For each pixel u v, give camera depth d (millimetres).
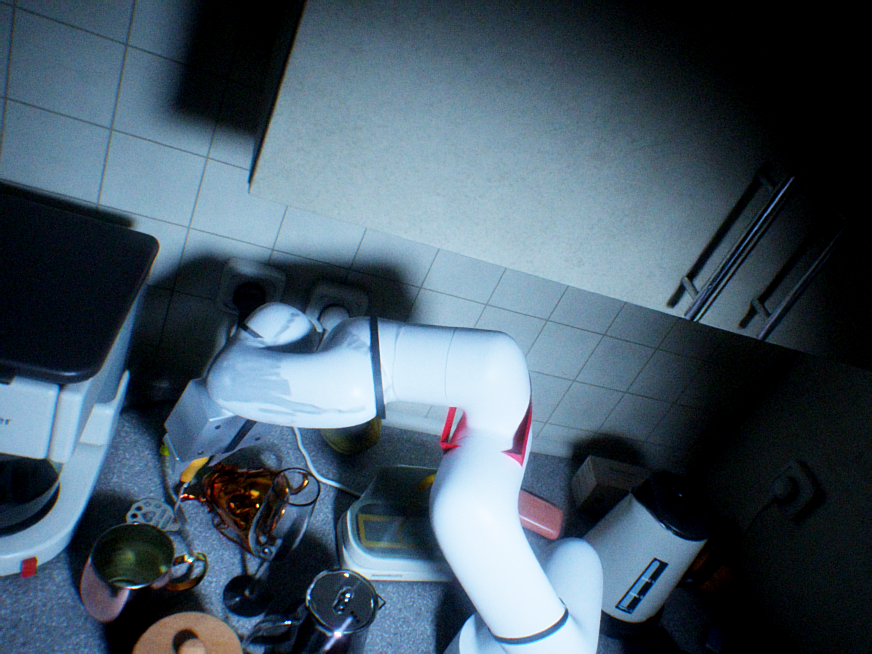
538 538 1213
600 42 591
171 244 997
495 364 696
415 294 1123
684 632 1192
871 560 1147
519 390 716
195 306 1064
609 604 1103
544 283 1156
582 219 692
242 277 1022
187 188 953
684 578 1185
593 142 644
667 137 655
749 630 1170
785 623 1261
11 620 793
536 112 617
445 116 605
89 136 890
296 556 998
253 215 993
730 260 700
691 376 1351
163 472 1010
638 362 1303
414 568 1020
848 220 703
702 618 1233
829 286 805
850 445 1229
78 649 799
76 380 675
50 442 722
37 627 799
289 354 695
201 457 824
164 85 870
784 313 755
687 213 710
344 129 596
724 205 712
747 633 1165
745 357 1347
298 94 572
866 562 1153
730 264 702
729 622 1253
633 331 1255
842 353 878
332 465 1146
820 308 824
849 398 1253
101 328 722
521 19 568
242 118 910
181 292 1046
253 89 891
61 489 882
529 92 605
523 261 709
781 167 697
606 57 599
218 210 979
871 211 751
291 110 578
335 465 1149
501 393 704
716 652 1182
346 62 564
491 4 557
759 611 1305
